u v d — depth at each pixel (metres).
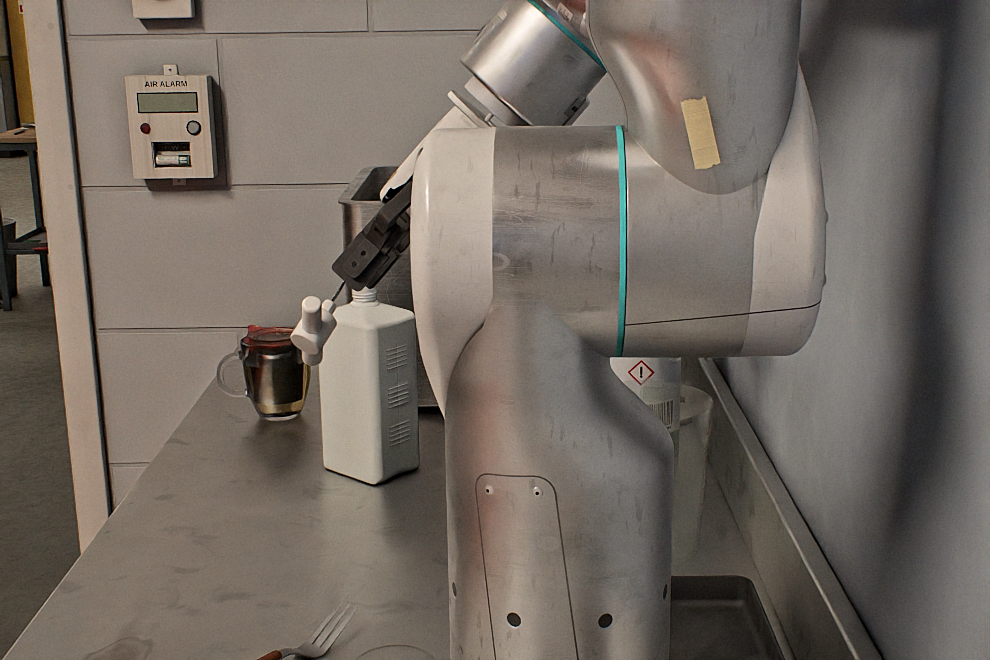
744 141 0.588
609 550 0.637
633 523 0.641
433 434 1.498
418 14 1.850
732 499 1.255
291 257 1.947
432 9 1.848
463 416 0.639
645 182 0.599
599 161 0.606
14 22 11.281
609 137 0.620
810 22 0.997
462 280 0.602
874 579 0.838
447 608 1.075
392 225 1.000
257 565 1.161
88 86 1.883
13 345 5.276
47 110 1.879
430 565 1.156
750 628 1.025
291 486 1.346
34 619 1.068
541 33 0.965
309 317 0.983
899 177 0.775
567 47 0.966
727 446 1.280
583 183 0.600
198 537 1.223
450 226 0.599
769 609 1.066
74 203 1.914
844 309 0.905
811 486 1.010
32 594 3.076
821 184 0.602
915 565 0.753
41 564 3.237
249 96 1.884
